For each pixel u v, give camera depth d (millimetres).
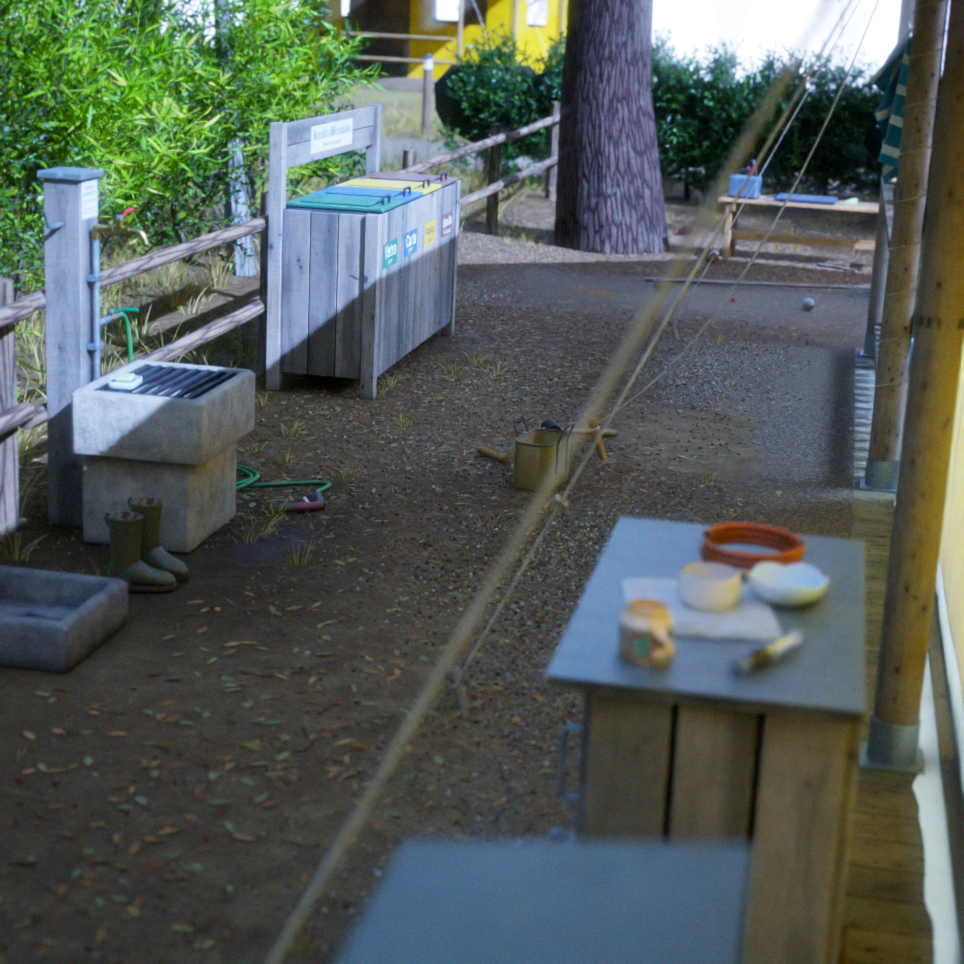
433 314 9094
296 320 8002
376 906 1333
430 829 3925
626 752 2766
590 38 12544
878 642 5229
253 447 7085
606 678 2716
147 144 8696
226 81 10219
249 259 11195
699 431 7675
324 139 8484
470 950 1257
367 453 7072
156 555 5473
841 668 2803
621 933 1263
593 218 12859
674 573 3229
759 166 16371
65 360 5820
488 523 6203
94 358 5864
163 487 5685
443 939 1275
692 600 3013
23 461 6689
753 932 2796
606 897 1317
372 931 1296
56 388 5850
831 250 13621
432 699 4658
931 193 4058
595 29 12504
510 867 1378
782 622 2999
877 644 5212
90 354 5877
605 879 1345
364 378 7983
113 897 3579
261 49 11330
